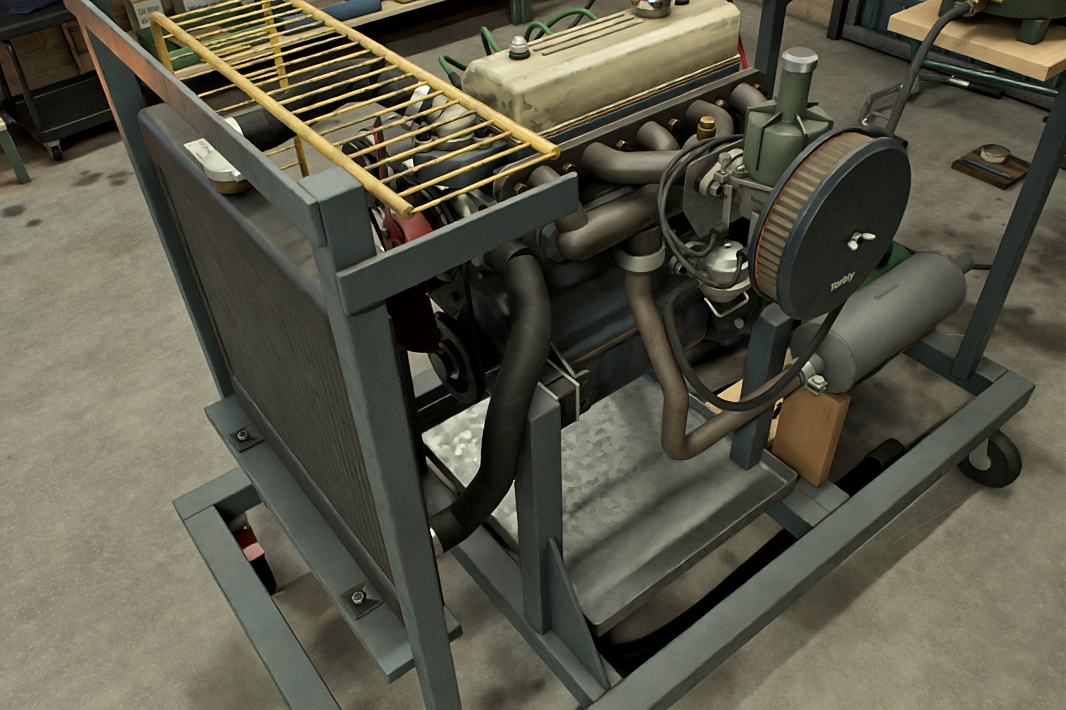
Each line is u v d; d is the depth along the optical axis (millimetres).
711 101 937
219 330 1033
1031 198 1224
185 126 819
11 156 2431
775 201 703
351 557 944
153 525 1536
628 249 890
